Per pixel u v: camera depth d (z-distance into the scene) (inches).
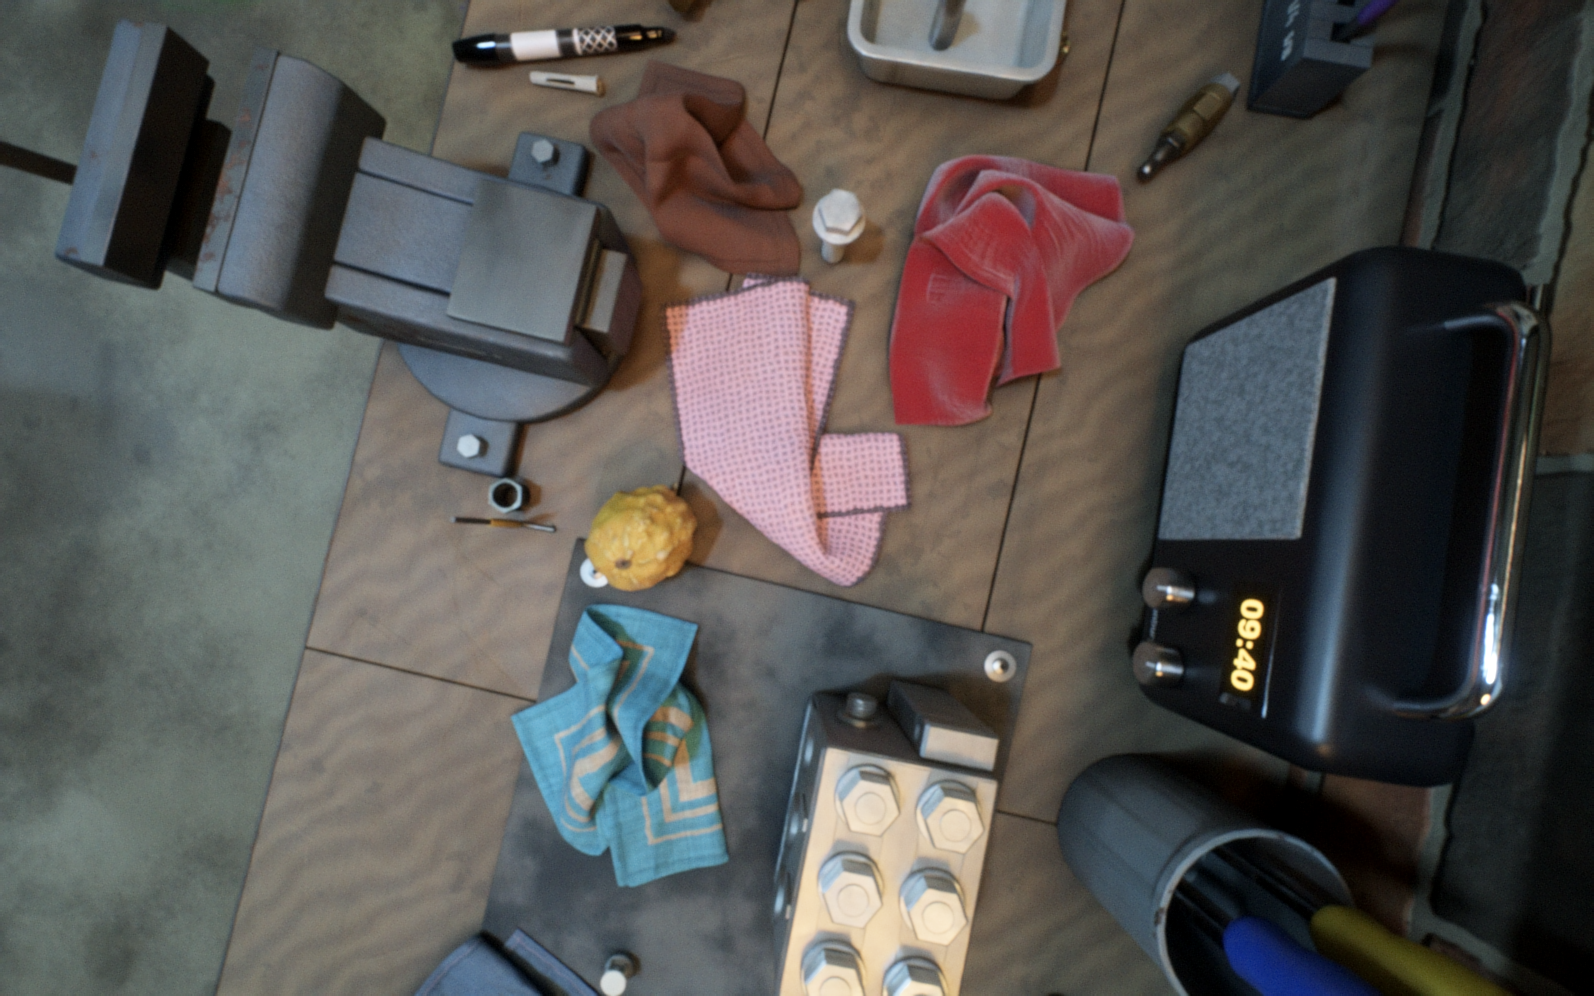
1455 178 16.35
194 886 51.74
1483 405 11.08
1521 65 15.34
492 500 16.38
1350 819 15.19
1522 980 11.44
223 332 53.12
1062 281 16.77
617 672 15.33
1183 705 14.29
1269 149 17.44
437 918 16.83
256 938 16.82
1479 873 12.43
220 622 52.39
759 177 17.16
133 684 52.24
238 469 52.77
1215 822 13.01
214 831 51.87
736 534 17.13
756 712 16.83
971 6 17.45
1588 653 11.58
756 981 16.62
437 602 17.08
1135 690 16.99
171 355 53.06
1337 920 11.10
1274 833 12.42
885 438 16.86
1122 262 17.35
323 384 52.98
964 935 12.21
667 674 16.01
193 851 51.83
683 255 17.36
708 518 17.15
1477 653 9.79
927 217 16.29
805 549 15.98
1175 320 17.30
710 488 17.17
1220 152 17.43
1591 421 12.34
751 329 16.78
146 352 53.07
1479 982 9.17
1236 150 17.44
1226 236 17.36
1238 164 17.42
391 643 17.05
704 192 16.77
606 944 16.65
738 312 16.95
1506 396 9.96
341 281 13.22
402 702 17.00
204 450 52.82
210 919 51.66
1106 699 16.99
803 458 15.82
